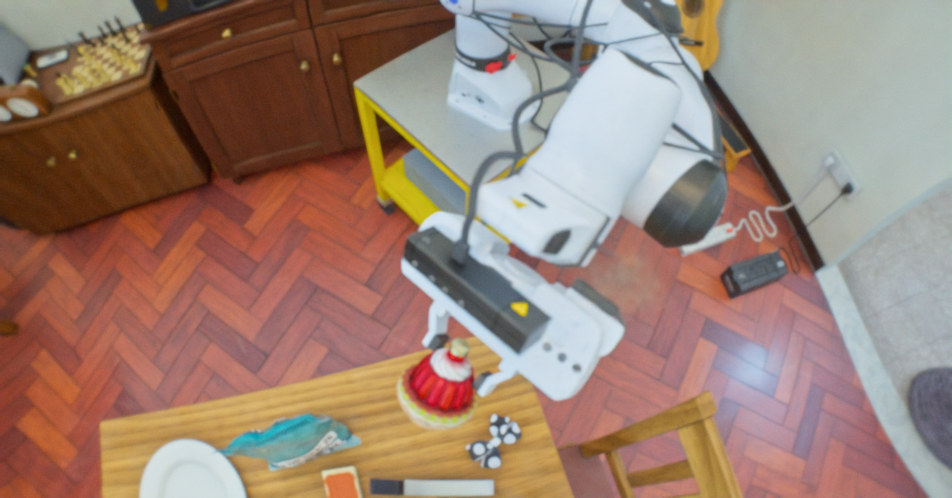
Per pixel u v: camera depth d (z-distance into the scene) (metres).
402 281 1.571
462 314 0.435
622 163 0.364
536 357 0.400
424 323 1.510
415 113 1.103
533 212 0.348
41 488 1.166
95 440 1.244
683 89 0.565
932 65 0.998
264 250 1.605
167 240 1.609
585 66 1.999
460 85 1.082
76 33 1.263
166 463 0.596
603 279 1.596
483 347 0.727
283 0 1.087
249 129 1.466
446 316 0.474
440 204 1.407
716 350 1.486
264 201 1.696
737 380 1.436
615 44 0.732
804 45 1.384
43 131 1.138
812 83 1.410
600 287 1.582
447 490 0.586
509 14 0.936
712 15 1.651
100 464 1.210
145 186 1.533
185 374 1.386
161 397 1.341
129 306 1.479
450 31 1.249
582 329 0.383
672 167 0.424
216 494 0.592
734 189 1.793
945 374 1.327
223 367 1.409
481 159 1.046
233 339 1.454
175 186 1.597
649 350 1.488
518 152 0.408
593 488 0.882
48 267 1.529
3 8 1.150
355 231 1.649
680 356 1.476
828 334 1.509
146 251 1.584
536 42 2.026
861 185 1.303
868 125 1.216
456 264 0.370
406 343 1.478
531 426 0.674
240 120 1.418
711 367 1.458
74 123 1.160
